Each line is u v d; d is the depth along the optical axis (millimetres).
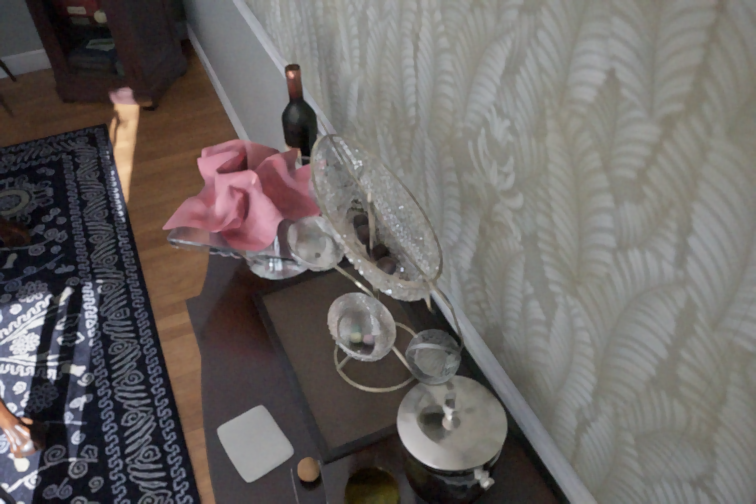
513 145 865
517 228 923
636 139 644
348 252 926
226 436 1084
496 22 814
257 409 1121
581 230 778
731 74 521
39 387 2242
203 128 3361
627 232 700
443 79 999
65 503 1943
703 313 630
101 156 3202
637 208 673
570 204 783
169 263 2663
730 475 664
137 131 3359
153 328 2416
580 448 945
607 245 740
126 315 2463
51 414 2164
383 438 1078
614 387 814
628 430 814
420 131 1143
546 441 1019
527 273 935
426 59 1033
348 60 1390
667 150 610
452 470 887
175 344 2364
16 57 3760
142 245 2744
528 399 1060
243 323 1266
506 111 856
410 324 1246
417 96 1109
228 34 2737
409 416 940
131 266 2650
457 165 1044
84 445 2079
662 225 647
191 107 3509
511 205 919
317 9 1485
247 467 1044
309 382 1159
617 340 778
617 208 704
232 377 1177
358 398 1132
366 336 970
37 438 2018
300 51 1735
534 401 1041
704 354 646
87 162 3170
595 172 720
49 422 2143
